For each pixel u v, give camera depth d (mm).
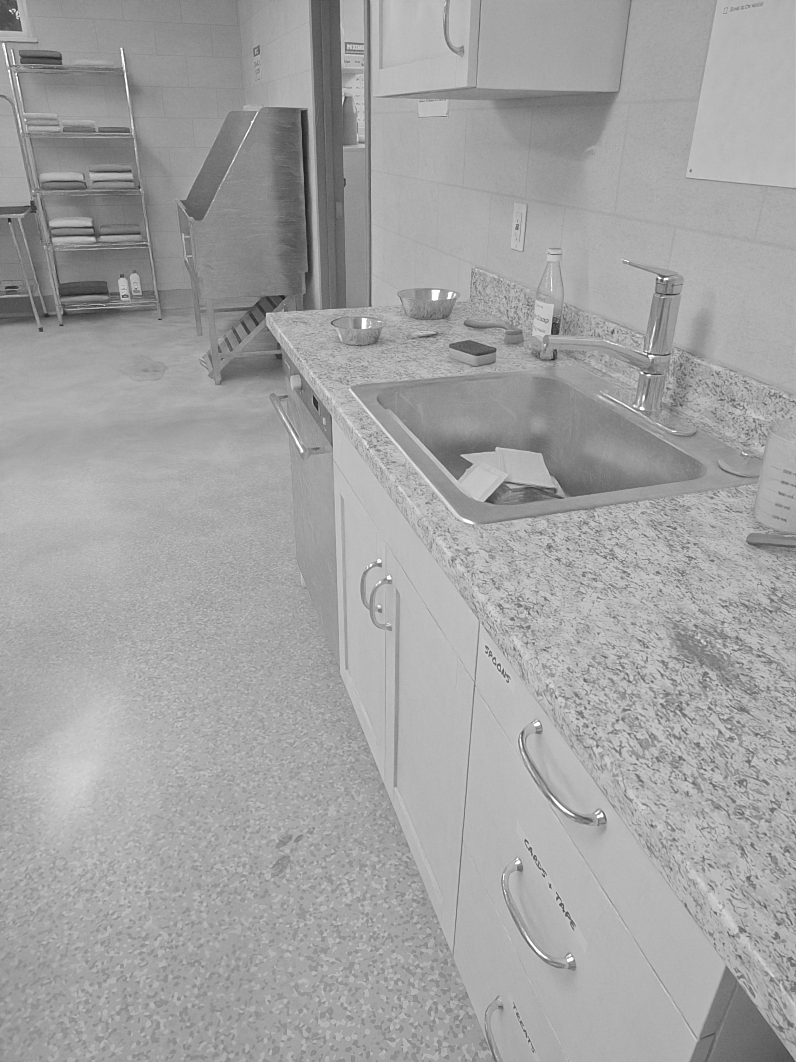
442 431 1551
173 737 1882
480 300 2154
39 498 3074
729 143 1209
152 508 3004
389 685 1437
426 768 1297
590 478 1471
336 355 1688
